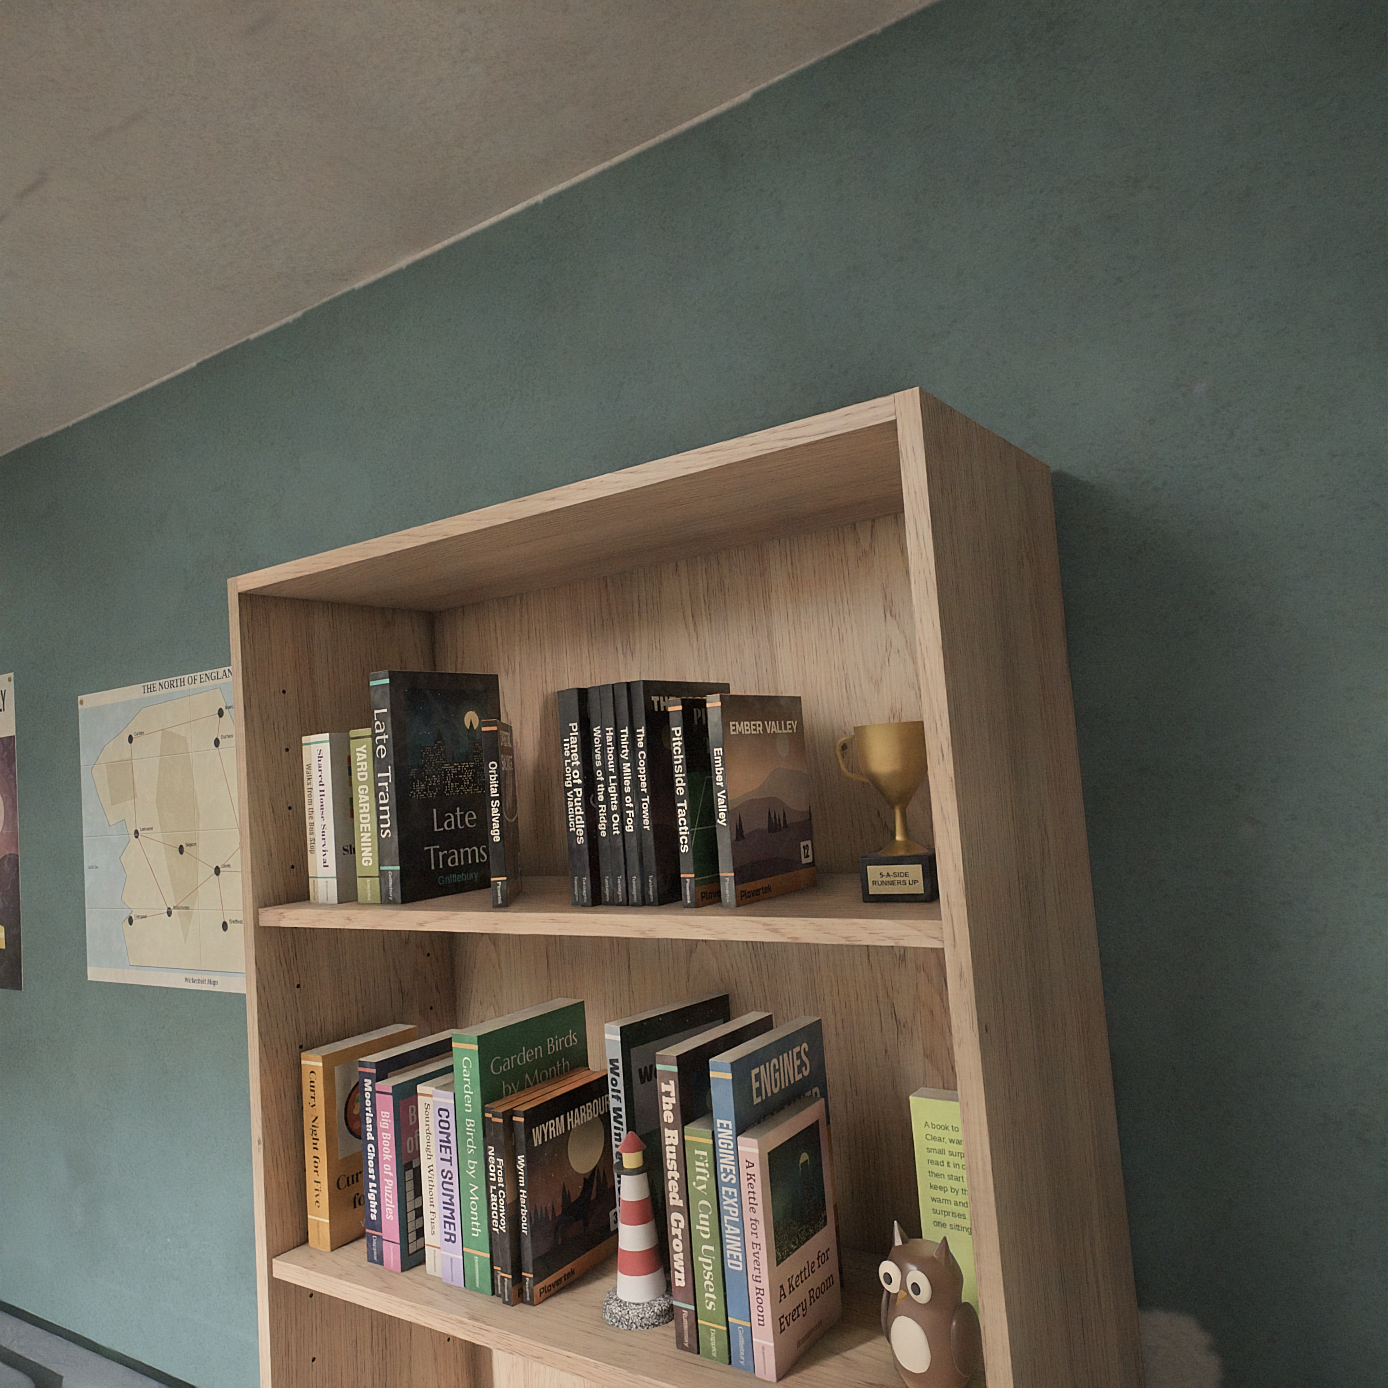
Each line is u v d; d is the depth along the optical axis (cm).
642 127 121.4
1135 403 93.5
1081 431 96.1
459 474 141.0
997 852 75.9
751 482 87.1
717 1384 83.4
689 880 87.5
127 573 187.1
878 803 103.4
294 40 103.8
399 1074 112.0
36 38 101.5
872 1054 103.5
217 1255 169.0
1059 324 97.3
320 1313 116.6
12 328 160.0
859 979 104.4
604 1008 122.3
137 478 185.6
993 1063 71.3
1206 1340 89.7
